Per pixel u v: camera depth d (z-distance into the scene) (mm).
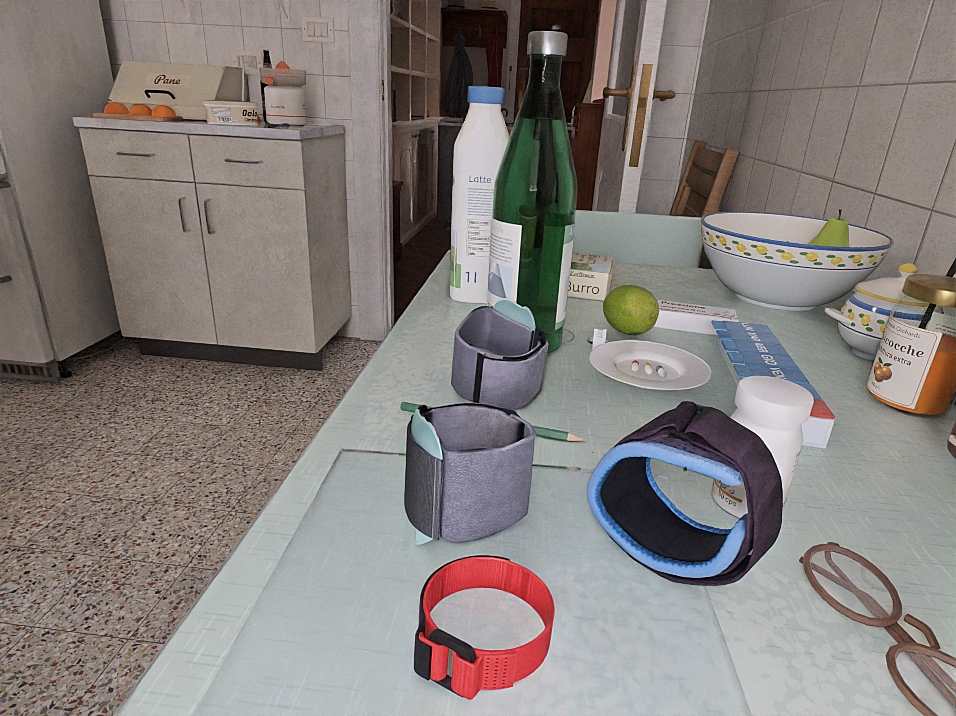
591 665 286
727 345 601
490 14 6637
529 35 539
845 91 1025
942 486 442
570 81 6927
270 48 2239
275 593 317
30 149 1914
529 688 273
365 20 2157
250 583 323
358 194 2398
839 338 724
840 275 743
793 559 361
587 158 3710
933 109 783
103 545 1410
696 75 2123
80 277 2167
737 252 776
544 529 375
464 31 6822
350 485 407
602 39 4798
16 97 1848
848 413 542
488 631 301
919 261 783
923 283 518
